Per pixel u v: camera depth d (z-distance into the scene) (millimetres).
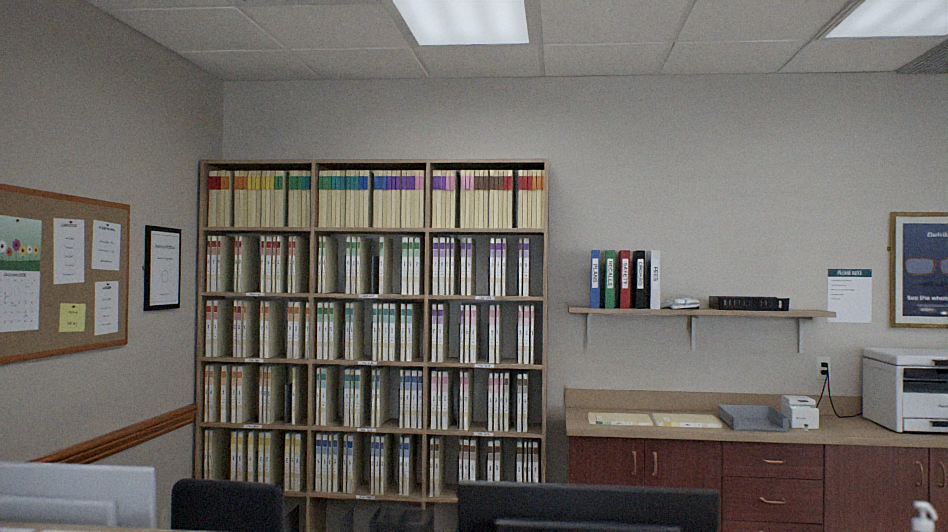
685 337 4162
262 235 4394
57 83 2987
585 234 4227
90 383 3217
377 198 4068
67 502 1713
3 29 2695
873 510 3502
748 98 4150
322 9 3205
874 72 4085
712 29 3403
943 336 4027
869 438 3481
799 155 4118
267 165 4184
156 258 3698
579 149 4239
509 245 4247
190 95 4060
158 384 3765
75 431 3121
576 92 4246
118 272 3377
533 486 1628
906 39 3511
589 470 3637
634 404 4153
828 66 3973
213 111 4330
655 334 4179
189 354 4078
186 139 4021
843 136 4096
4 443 2721
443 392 4005
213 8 3209
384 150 4352
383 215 4068
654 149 4197
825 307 4090
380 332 4041
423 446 3983
